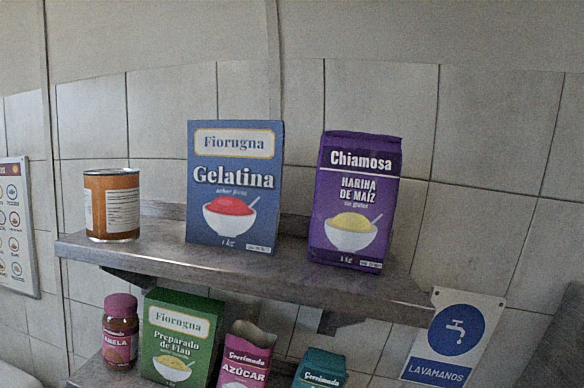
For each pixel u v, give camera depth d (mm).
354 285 318
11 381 966
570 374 195
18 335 1173
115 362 680
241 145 416
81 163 782
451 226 345
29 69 788
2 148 932
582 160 186
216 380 626
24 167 880
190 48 543
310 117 456
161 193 681
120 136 697
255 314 618
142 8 565
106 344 681
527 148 236
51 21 700
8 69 830
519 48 206
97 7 620
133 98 648
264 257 432
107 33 631
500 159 267
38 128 828
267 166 401
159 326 598
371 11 329
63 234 887
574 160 193
